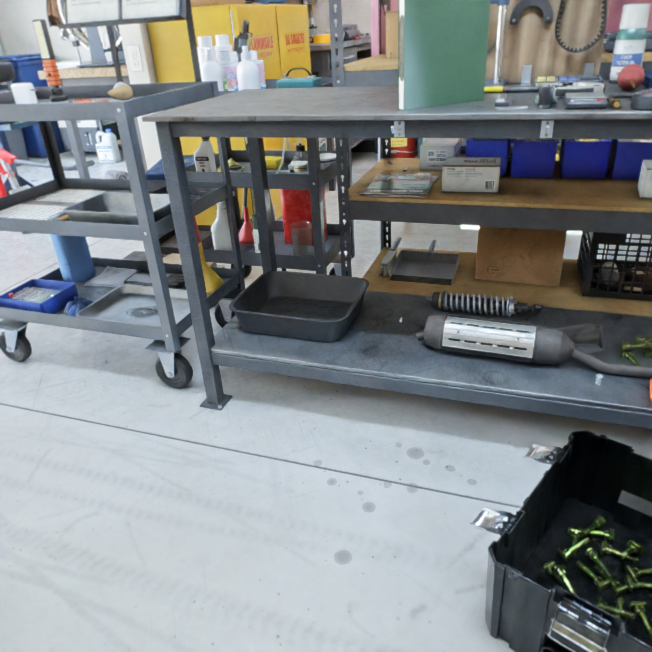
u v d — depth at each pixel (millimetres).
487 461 1467
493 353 1496
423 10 1125
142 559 1256
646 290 1994
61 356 2080
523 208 1742
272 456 1533
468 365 1506
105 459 1560
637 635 1029
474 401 1441
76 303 1931
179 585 1192
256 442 1587
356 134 1227
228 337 1718
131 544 1295
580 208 1690
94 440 1636
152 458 1553
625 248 2683
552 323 1680
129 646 1079
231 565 1229
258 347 1654
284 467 1491
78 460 1563
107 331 1793
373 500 1371
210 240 2368
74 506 1410
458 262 2347
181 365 1788
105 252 3052
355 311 1741
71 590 1196
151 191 1973
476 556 1213
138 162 1474
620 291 1999
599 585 1104
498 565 959
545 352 1441
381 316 1782
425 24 1138
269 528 1313
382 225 2550
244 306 1786
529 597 942
